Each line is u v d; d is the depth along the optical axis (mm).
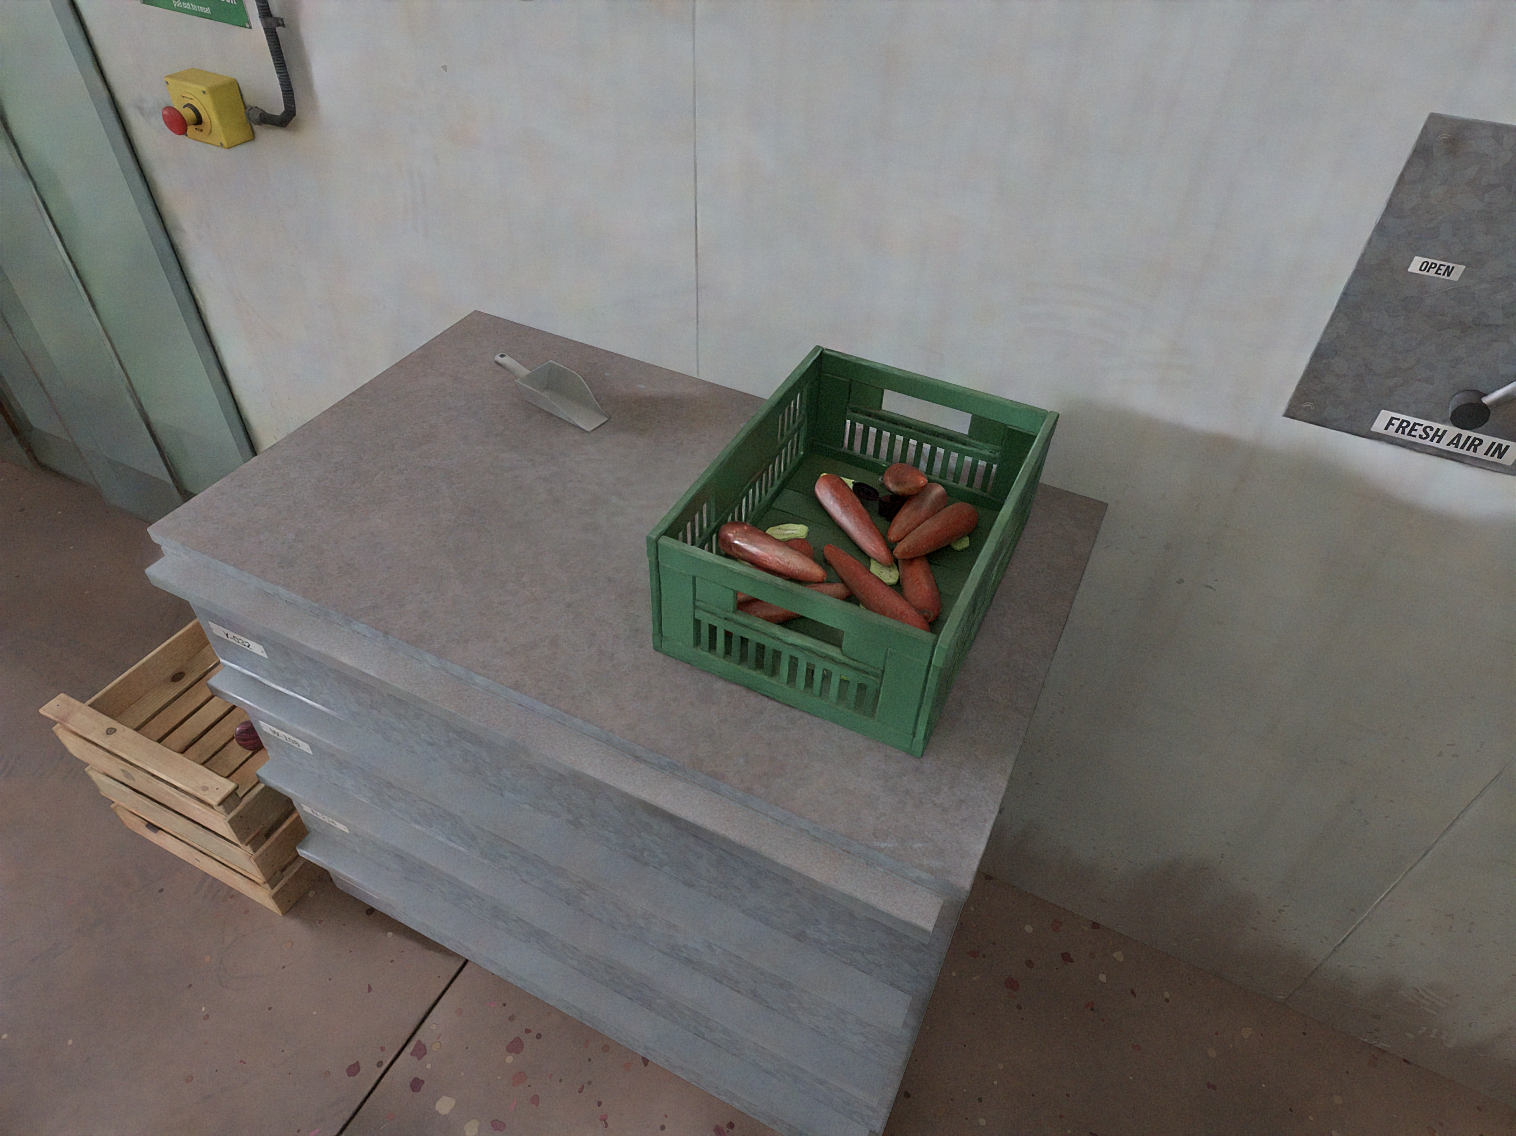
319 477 1227
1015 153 1044
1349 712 1285
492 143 1342
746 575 884
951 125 1056
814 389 1197
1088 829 1657
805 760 940
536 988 1557
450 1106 1545
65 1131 1506
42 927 1734
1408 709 1243
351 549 1133
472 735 1102
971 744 962
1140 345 1110
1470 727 1220
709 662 992
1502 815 1278
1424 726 1248
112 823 1885
